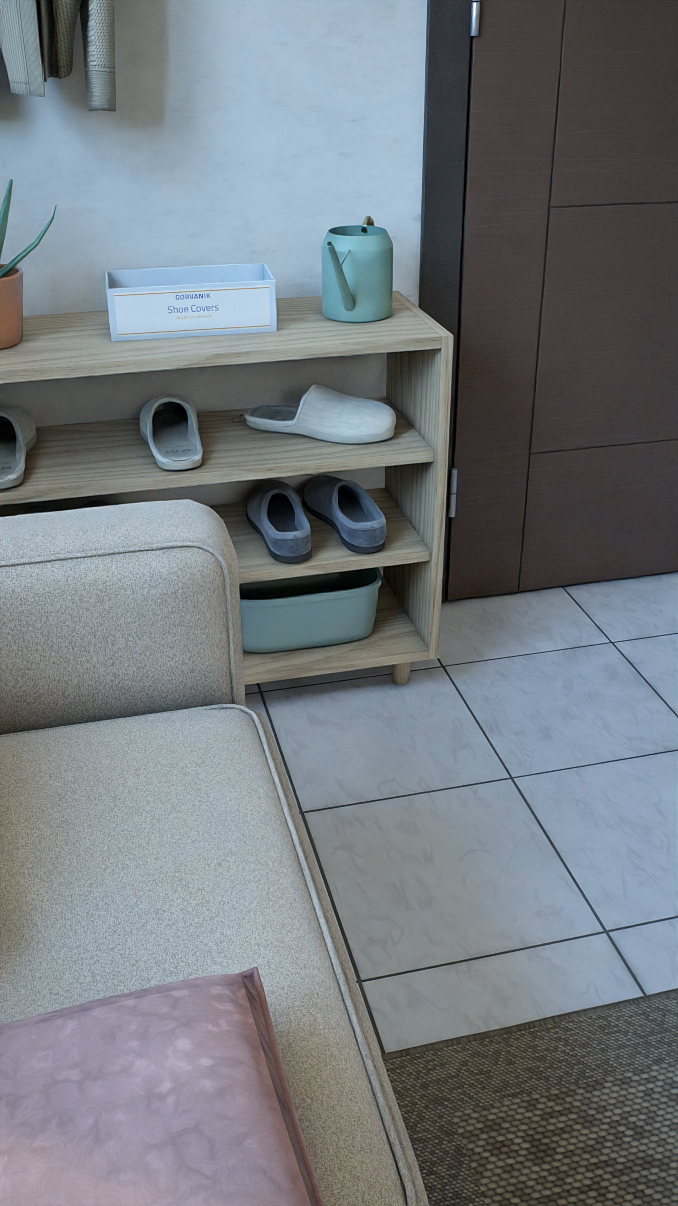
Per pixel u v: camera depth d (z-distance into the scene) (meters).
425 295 1.871
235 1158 0.576
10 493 1.567
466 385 1.964
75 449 1.710
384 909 1.463
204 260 1.766
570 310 1.943
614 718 1.840
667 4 1.730
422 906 1.468
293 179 1.739
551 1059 1.249
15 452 1.658
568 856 1.550
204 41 1.613
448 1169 1.133
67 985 0.803
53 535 1.078
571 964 1.378
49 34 1.476
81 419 1.841
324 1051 0.762
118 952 0.827
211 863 0.909
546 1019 1.297
